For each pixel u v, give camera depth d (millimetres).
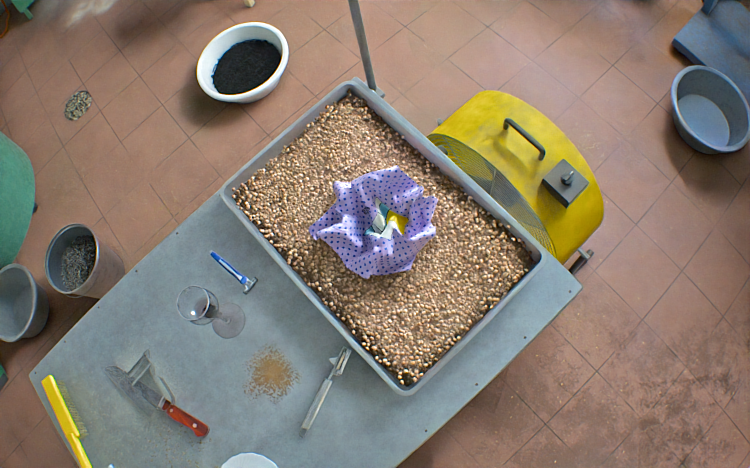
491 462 1684
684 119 1833
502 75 2144
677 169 1928
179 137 2231
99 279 1862
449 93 2142
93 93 2393
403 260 1080
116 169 2225
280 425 1033
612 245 1869
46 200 2230
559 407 1714
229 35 2246
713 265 1790
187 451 1033
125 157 2238
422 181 1149
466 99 2125
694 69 1900
